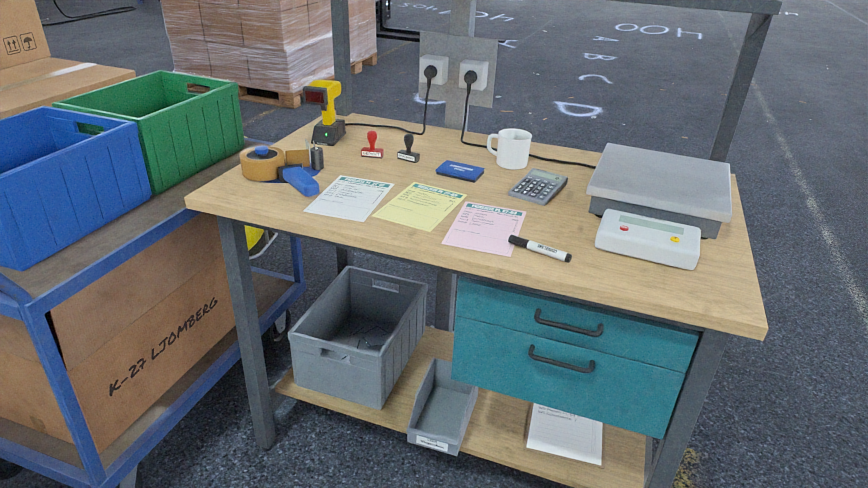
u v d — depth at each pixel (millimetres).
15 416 1612
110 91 1743
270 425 1824
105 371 1506
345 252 2102
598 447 1685
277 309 2113
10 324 1350
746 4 1119
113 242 1405
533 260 1182
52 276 1276
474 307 1291
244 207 1329
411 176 1510
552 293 1199
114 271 1440
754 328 1029
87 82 2016
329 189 1423
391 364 1775
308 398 1812
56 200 1326
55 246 1347
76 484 1495
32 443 1573
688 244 1161
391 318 2102
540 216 1347
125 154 1487
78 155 1352
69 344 1374
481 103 1769
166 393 1742
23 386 1510
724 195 1283
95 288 1398
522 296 1233
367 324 2110
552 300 1218
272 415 1823
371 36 5854
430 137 1757
